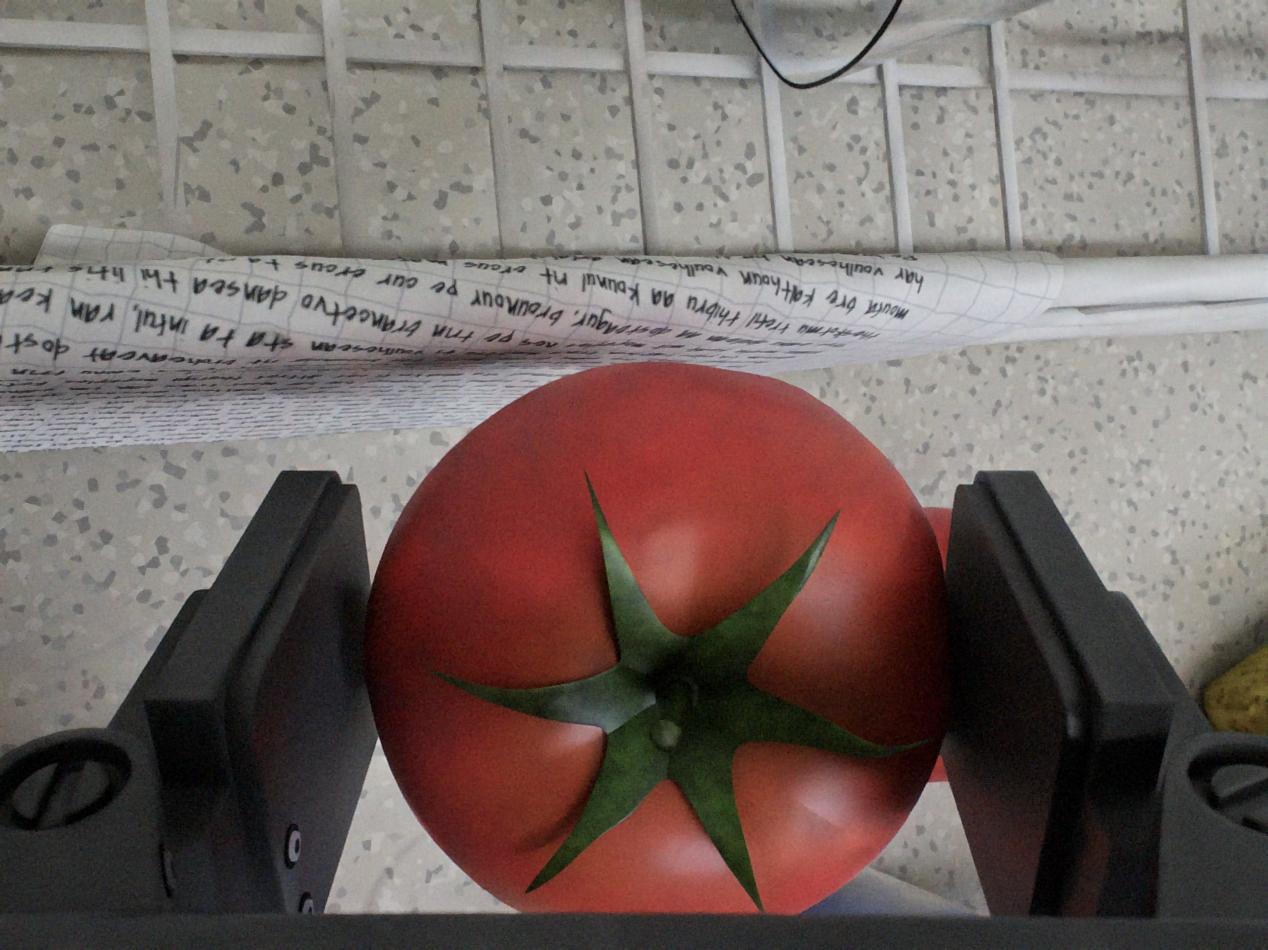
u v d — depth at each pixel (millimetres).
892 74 271
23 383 137
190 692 90
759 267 142
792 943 53
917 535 114
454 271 130
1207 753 88
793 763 109
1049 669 94
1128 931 54
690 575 106
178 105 238
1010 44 313
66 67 231
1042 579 103
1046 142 316
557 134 266
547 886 111
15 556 225
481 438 116
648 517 106
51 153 229
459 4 259
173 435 203
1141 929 54
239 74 242
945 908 238
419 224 255
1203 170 305
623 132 272
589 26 270
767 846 111
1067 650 96
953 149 305
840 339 154
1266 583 339
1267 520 340
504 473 109
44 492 227
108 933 54
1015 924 54
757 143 285
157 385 151
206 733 90
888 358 179
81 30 212
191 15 239
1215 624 332
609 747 109
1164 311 230
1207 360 334
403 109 254
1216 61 339
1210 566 332
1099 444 319
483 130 260
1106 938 54
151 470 234
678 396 112
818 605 107
